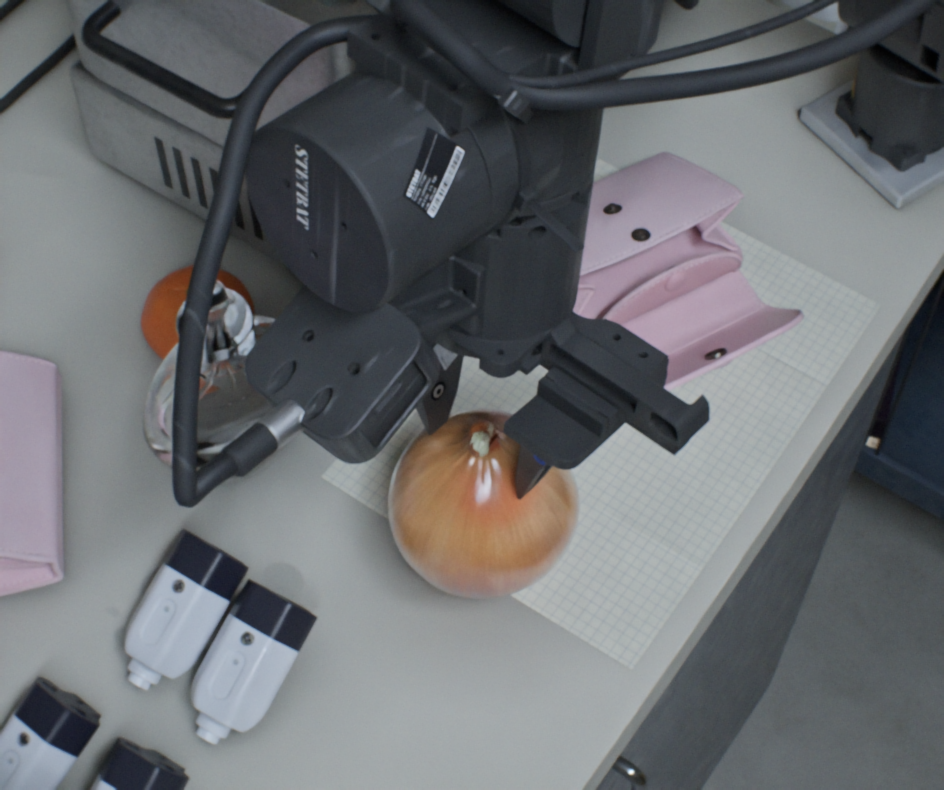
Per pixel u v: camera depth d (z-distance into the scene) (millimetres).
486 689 671
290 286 794
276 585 699
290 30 639
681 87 443
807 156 840
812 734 1596
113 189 832
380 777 649
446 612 692
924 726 1598
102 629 688
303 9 634
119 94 769
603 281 762
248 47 667
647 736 932
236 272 800
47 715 622
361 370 494
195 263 454
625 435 742
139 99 757
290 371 503
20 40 899
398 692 671
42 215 823
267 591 650
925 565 1704
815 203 821
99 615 692
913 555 1711
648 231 747
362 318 501
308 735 660
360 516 720
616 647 681
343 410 491
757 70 451
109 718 665
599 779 673
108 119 792
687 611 691
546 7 424
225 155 452
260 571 704
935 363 1684
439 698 669
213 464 477
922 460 1616
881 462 1586
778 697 1621
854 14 746
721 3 908
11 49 895
